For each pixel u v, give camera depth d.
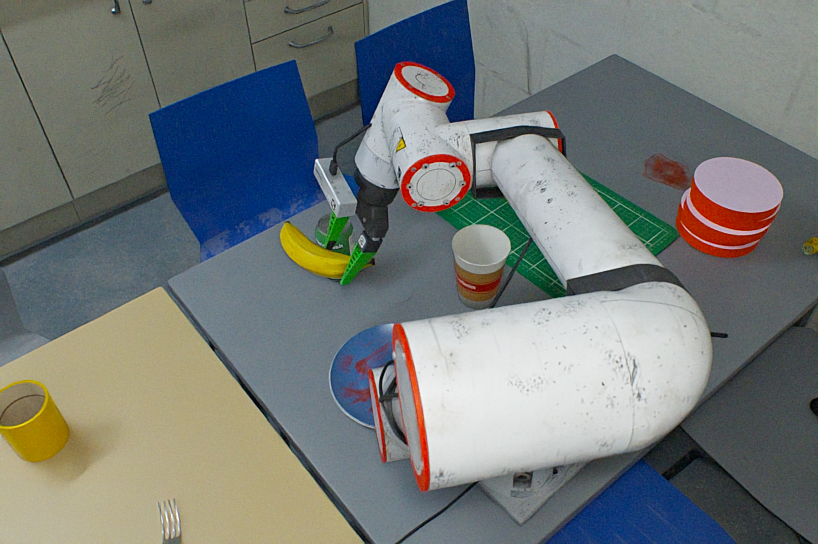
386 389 0.861
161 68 2.287
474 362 0.478
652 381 0.485
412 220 1.426
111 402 1.146
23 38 1.982
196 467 1.070
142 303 1.285
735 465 1.369
